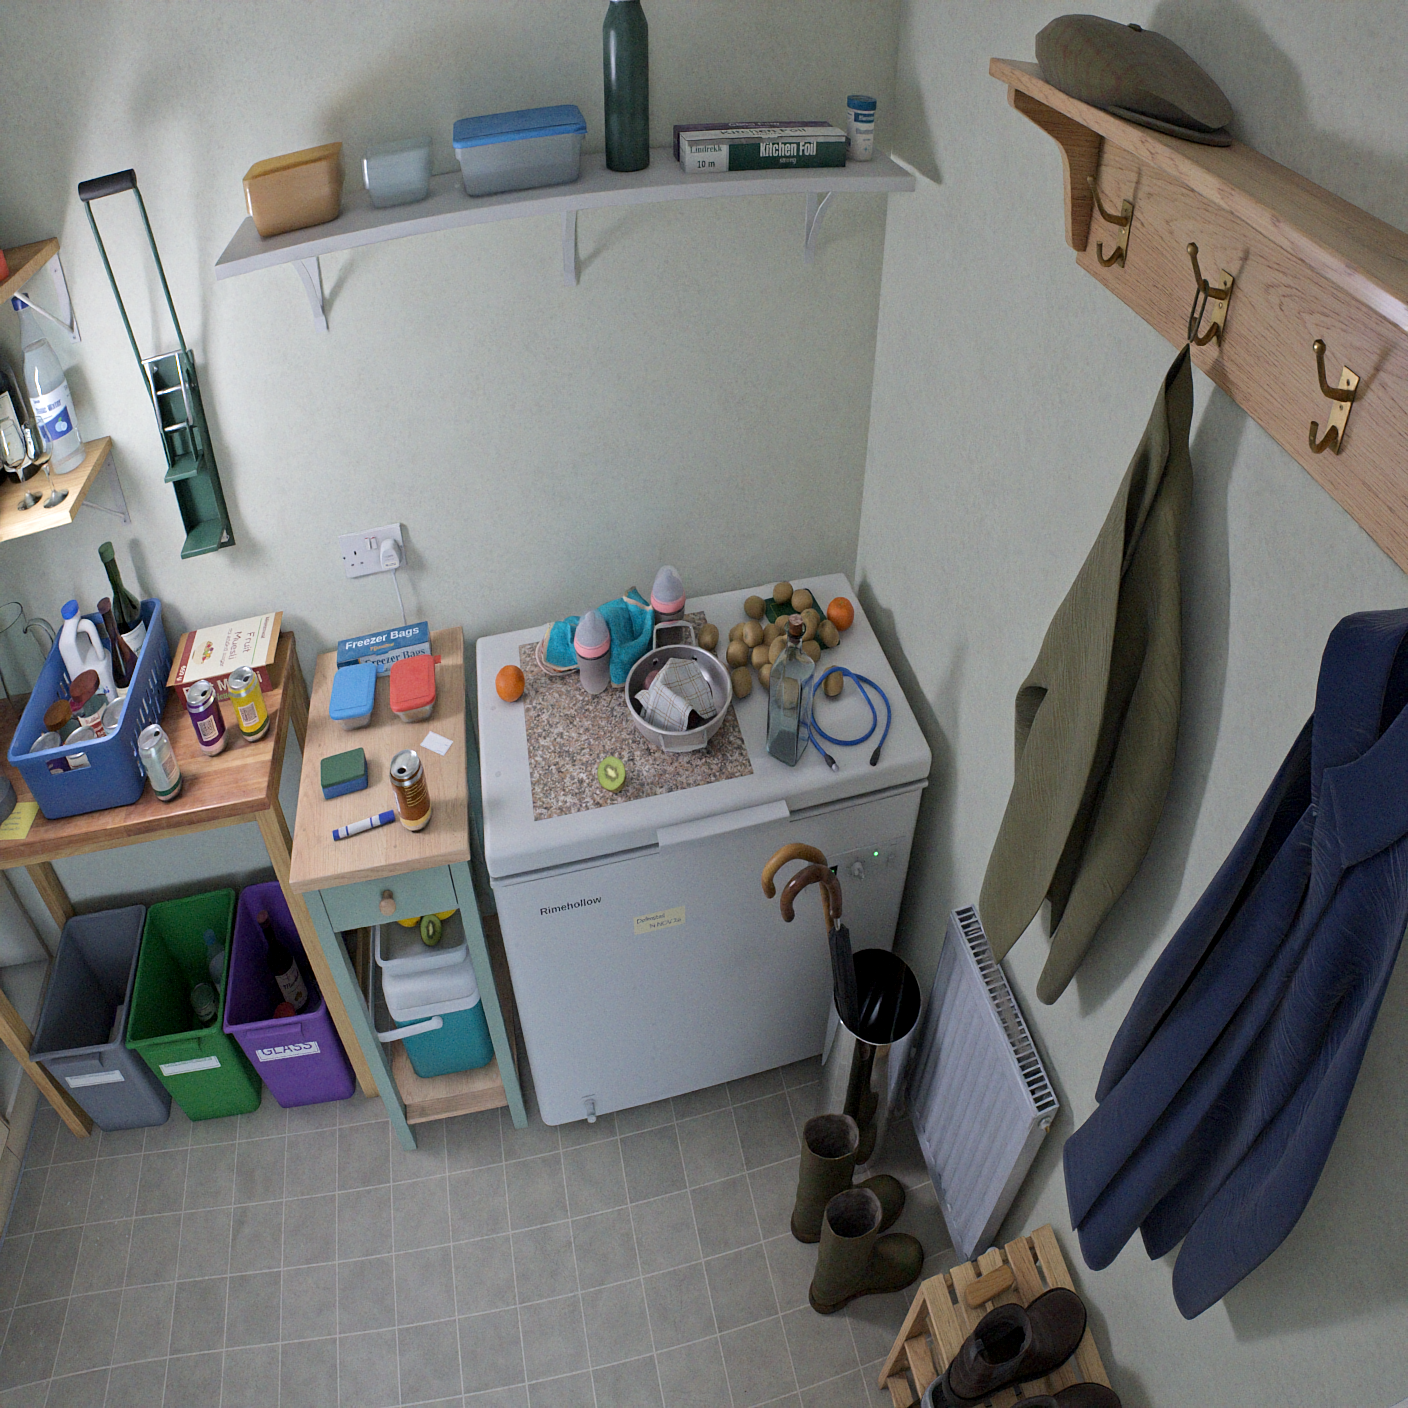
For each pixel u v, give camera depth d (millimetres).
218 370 1548
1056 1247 1445
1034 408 1345
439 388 1715
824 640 1924
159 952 2064
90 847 1532
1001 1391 1286
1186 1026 918
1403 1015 730
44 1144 1929
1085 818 1225
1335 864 715
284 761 2052
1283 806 825
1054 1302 1335
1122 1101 1042
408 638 1864
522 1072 2222
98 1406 1563
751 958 1929
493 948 2326
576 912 1704
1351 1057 660
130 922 2069
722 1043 2075
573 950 1759
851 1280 1763
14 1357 1606
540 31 1422
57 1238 1781
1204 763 1039
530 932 1699
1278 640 886
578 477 1904
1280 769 755
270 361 1576
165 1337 1674
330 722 1770
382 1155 2043
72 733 1482
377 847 1563
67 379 1442
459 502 1854
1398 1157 738
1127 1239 1075
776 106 1604
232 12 1238
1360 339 694
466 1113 2137
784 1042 2147
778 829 1736
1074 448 1252
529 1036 1875
